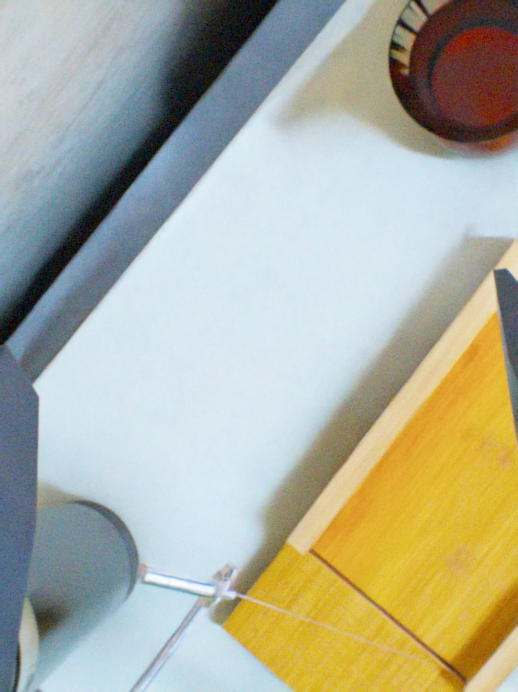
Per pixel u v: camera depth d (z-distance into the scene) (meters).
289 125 0.522
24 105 0.521
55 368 0.565
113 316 0.554
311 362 0.525
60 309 0.631
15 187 0.577
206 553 0.547
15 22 0.464
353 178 0.514
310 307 0.524
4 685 0.116
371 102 0.510
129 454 0.556
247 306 0.533
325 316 0.522
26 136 0.545
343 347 0.520
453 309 0.505
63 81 0.533
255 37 0.589
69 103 0.555
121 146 0.644
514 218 0.494
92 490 0.563
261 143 0.526
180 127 0.604
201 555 0.548
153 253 0.546
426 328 0.509
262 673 0.542
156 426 0.551
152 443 0.552
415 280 0.509
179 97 0.657
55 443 0.567
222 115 0.597
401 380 0.513
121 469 0.558
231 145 0.532
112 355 0.555
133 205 0.615
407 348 0.512
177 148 0.605
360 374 0.519
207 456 0.544
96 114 0.587
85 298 0.627
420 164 0.505
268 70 0.588
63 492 0.568
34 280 0.692
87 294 0.626
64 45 0.509
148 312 0.548
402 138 0.507
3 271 0.645
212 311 0.538
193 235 0.539
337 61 0.513
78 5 0.493
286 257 0.526
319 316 0.523
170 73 0.622
